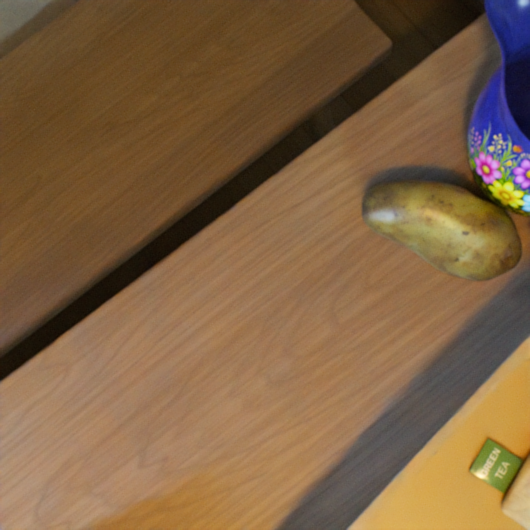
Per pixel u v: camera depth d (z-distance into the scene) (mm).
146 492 418
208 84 798
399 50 1232
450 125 447
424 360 415
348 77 780
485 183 381
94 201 783
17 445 435
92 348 443
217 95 793
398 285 427
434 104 451
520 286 418
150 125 796
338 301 430
